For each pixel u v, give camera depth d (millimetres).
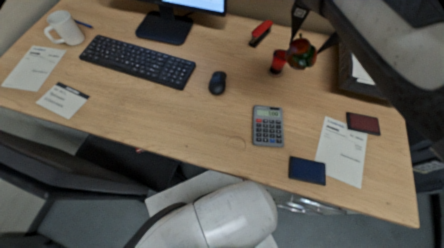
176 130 611
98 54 711
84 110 629
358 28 113
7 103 629
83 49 747
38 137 981
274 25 854
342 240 1148
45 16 824
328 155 593
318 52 472
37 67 699
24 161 316
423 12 75
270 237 605
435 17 71
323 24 809
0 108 787
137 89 674
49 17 684
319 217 1199
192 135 605
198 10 706
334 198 538
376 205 534
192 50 766
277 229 1161
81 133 1173
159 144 588
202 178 678
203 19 853
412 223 517
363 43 108
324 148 603
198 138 602
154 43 776
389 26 92
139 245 264
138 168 825
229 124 627
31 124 930
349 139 620
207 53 762
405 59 87
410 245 1147
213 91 652
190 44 781
